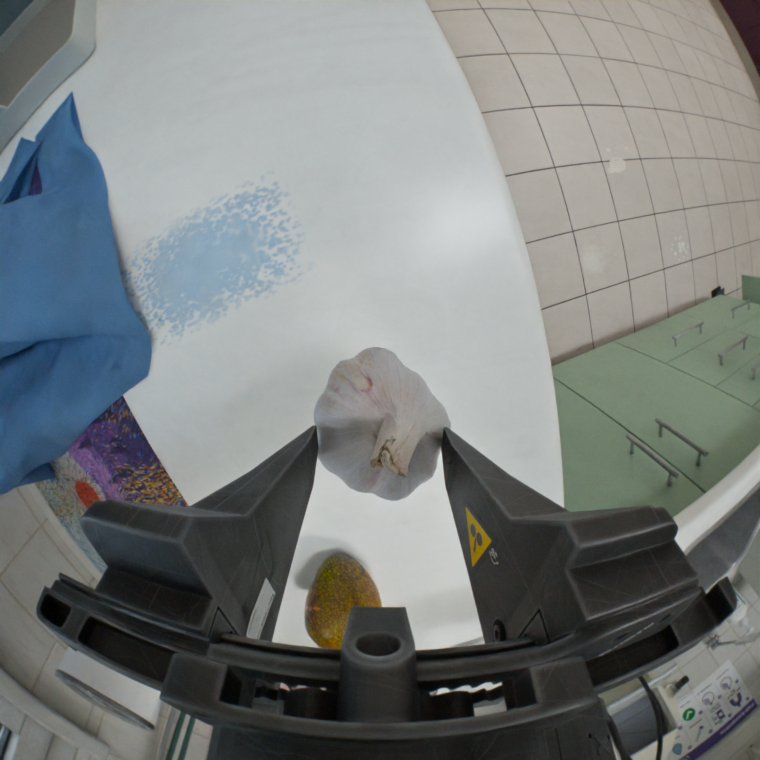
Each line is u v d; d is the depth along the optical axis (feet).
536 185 3.250
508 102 2.884
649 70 2.530
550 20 2.369
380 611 0.168
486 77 2.763
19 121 0.361
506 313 0.744
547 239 3.473
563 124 2.973
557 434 0.874
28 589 0.616
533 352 0.781
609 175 3.198
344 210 0.647
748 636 0.894
